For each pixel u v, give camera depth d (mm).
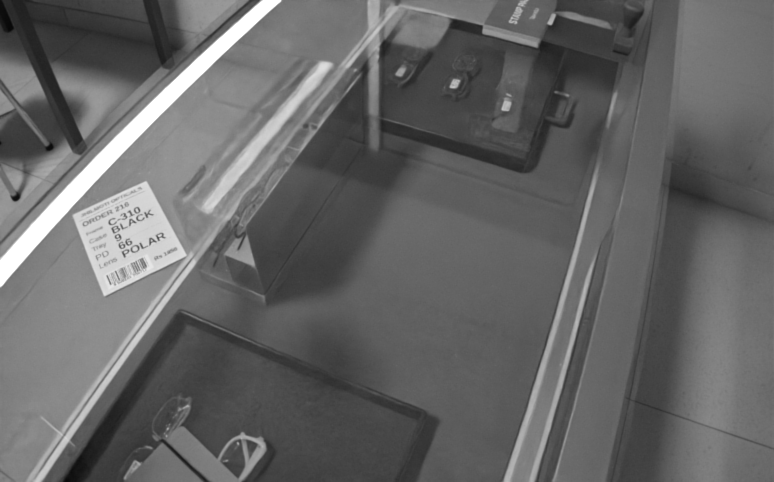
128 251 481
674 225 1706
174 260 475
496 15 687
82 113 2035
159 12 2009
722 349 1443
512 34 669
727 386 1377
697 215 1732
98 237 490
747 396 1358
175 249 482
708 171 1705
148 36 2278
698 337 1467
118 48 2296
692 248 1652
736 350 1440
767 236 1682
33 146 1930
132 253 479
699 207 1753
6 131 1986
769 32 1316
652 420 1329
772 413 1326
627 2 638
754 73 1414
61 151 1909
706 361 1423
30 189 1799
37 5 2403
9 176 1839
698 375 1399
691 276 1589
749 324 1488
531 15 690
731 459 1260
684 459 1266
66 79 2173
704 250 1647
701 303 1533
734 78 1452
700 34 1410
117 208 511
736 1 1302
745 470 1241
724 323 1492
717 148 1633
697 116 1589
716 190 1730
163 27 2060
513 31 666
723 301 1536
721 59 1432
